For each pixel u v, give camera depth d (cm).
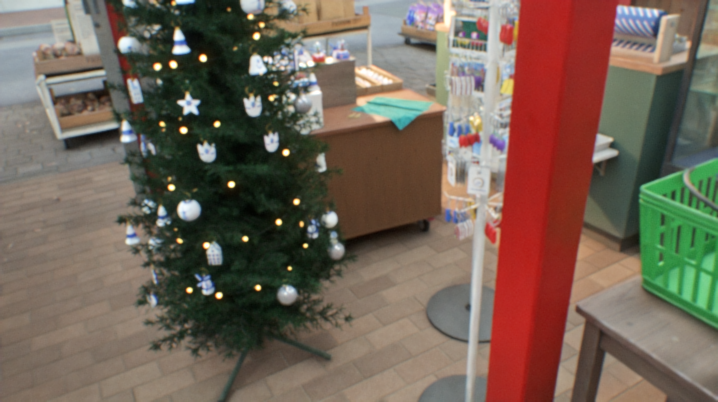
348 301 238.0
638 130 234.7
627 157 242.7
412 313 228.9
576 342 209.0
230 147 166.1
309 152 173.4
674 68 223.3
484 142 136.9
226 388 191.3
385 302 236.3
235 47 139.3
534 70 80.9
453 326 218.0
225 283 171.8
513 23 129.4
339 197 251.0
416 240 281.2
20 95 582.9
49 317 237.4
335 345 213.4
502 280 100.4
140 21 140.3
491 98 131.5
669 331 95.6
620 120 240.9
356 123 240.8
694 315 98.4
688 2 431.2
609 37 78.4
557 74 77.4
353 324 224.2
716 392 83.1
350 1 523.8
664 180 102.1
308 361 206.2
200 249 170.7
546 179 84.5
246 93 146.9
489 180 133.6
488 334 213.1
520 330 99.7
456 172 139.0
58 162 402.4
